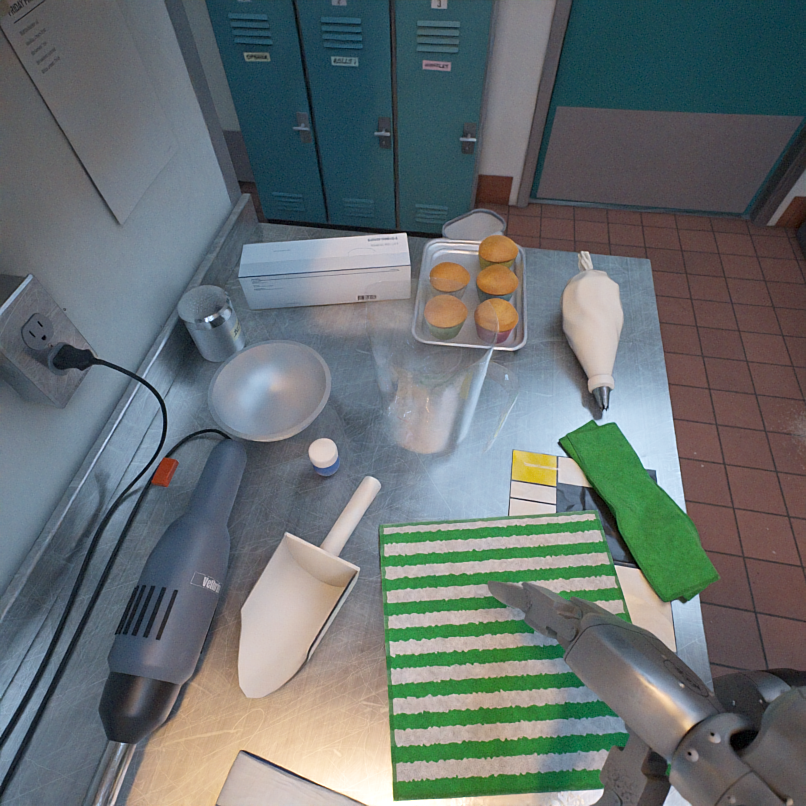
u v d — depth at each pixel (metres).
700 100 1.956
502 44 1.894
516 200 2.396
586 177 2.279
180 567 0.499
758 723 0.663
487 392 0.703
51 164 0.505
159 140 0.655
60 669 0.520
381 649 0.523
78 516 0.579
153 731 0.490
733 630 1.341
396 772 0.462
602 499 0.607
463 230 2.022
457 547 0.578
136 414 0.658
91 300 0.581
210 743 0.483
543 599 0.367
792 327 1.925
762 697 0.660
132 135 0.607
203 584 0.504
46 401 0.505
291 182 2.068
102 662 0.526
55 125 0.504
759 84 1.882
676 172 2.187
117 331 0.631
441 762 0.465
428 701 0.493
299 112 1.823
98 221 0.575
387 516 0.606
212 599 0.513
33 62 0.471
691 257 2.167
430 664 0.511
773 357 1.848
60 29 0.494
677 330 1.938
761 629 1.340
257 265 0.765
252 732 0.486
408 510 0.609
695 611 0.533
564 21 1.803
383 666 0.514
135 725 0.443
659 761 0.313
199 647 0.496
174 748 0.481
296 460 0.653
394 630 0.531
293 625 0.523
